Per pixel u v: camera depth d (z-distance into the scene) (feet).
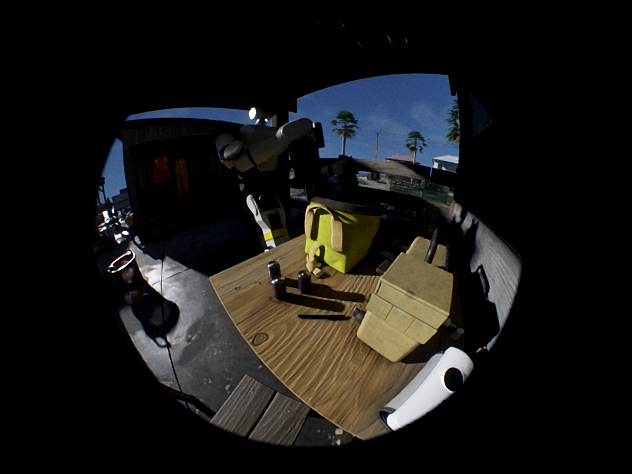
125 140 3.591
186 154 7.683
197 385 1.400
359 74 3.203
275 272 1.266
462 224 1.793
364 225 1.252
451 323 0.690
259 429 0.544
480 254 0.976
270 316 0.979
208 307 3.383
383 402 0.386
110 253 4.454
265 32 1.511
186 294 3.631
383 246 1.956
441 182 3.105
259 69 3.389
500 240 0.634
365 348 0.731
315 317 0.973
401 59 1.831
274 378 1.967
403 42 1.374
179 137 6.103
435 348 0.594
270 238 2.595
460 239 1.754
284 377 0.573
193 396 1.132
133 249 5.470
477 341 0.475
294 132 1.336
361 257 1.556
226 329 2.874
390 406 0.292
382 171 4.297
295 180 1.505
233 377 1.824
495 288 0.545
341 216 1.290
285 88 4.793
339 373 0.596
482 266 0.869
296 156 1.462
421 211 3.812
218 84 2.871
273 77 3.482
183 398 0.881
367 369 0.596
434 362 0.409
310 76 3.851
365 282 1.321
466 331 0.695
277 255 1.755
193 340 2.338
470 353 0.470
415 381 0.368
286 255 1.760
